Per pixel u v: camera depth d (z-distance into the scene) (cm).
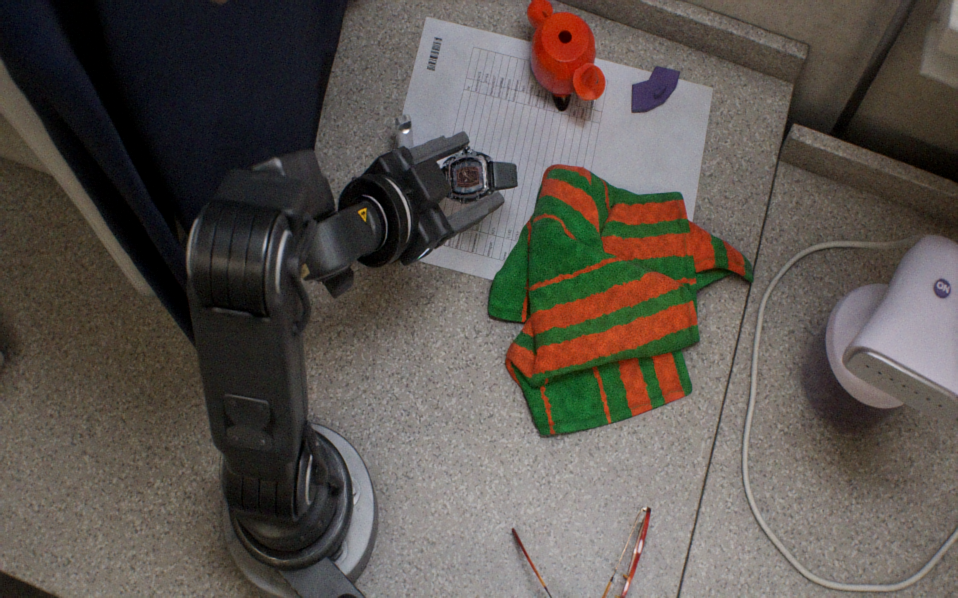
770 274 122.8
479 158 113.6
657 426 118.0
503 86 128.4
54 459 116.1
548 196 119.2
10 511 114.5
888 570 114.2
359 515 110.3
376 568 113.6
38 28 61.2
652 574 113.8
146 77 72.8
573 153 126.3
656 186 125.3
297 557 103.6
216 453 116.5
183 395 118.1
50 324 120.0
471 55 129.4
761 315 120.8
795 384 119.4
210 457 116.4
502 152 126.2
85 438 116.7
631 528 115.1
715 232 124.0
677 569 114.0
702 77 129.2
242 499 92.8
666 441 117.6
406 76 128.7
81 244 122.6
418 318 120.8
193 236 74.9
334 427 117.5
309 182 89.8
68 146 74.5
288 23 100.4
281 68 100.8
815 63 127.7
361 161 125.7
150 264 93.5
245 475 90.9
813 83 130.9
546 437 117.5
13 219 123.3
